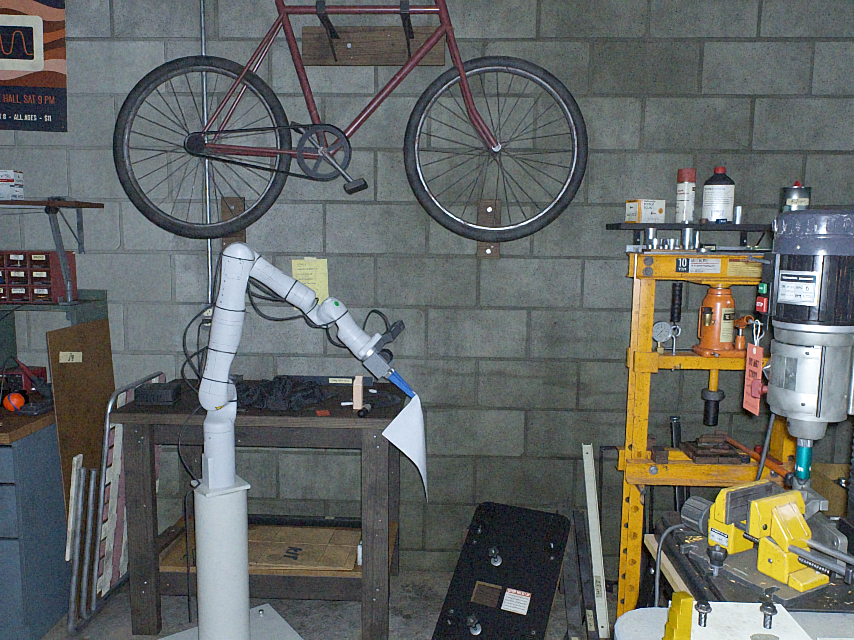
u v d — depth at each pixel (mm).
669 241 2081
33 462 2309
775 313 1133
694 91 2586
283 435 2321
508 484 2811
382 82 2629
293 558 2431
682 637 757
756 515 1058
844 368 1084
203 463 2121
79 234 2741
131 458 2313
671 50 2571
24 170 2727
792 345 1179
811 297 1066
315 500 2858
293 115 2658
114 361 2811
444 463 2810
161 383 2436
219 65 2324
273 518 2728
